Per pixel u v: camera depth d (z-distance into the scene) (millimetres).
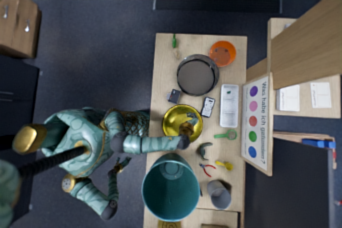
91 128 469
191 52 804
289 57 522
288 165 490
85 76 1584
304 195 425
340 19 365
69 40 1624
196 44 806
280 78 561
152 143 333
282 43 562
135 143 321
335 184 1392
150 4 1615
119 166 735
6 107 1306
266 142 543
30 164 295
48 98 1583
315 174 397
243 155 710
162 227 783
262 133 571
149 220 793
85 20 1634
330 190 361
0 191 192
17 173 228
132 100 1541
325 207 367
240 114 766
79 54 1606
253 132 635
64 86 1586
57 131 438
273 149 567
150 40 1583
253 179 689
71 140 461
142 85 1548
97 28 1621
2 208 185
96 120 530
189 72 796
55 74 1601
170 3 1599
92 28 1623
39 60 1621
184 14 1589
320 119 1443
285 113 607
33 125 379
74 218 1474
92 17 1633
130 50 1584
